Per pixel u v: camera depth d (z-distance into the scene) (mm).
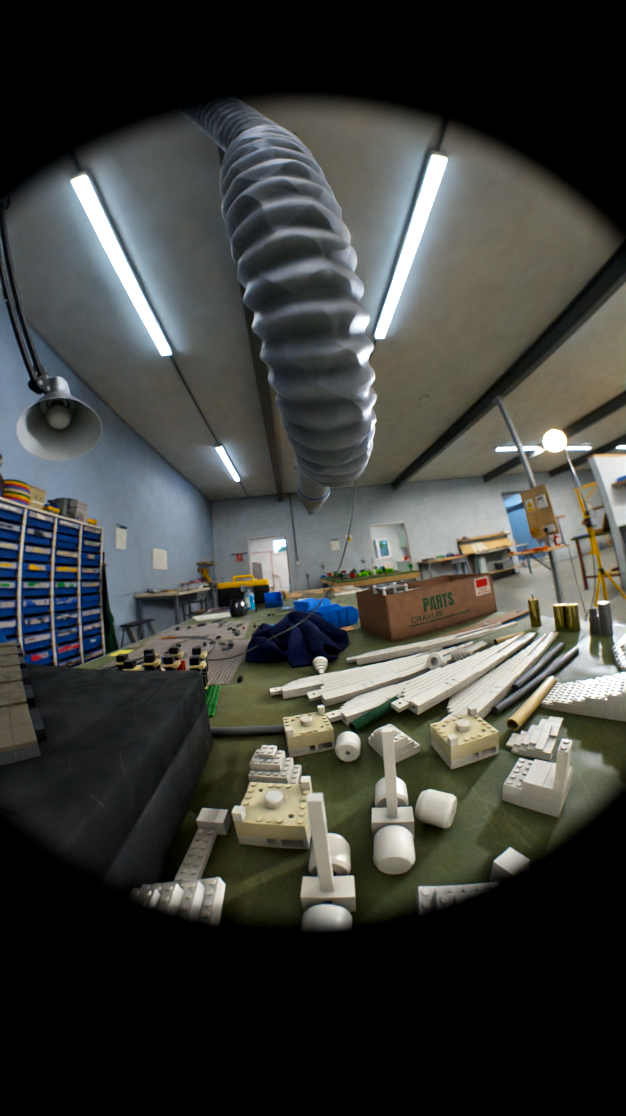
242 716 342
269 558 11040
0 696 146
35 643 1127
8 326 1212
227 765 227
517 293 1585
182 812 144
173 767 160
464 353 2393
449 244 1274
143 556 3198
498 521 6705
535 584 4211
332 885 73
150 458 3652
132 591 2825
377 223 1180
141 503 3301
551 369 2518
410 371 2696
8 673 200
